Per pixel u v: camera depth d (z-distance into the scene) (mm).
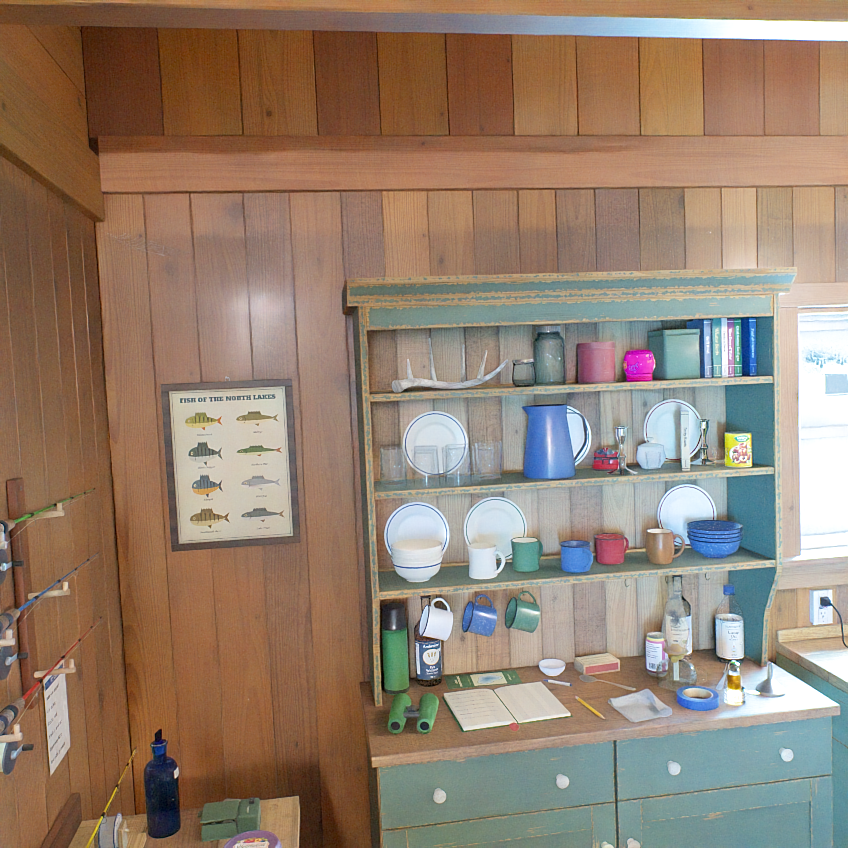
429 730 2095
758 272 2239
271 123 2342
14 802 1496
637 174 2487
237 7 1368
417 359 2432
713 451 2591
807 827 2202
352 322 2413
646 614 2592
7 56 1662
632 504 2561
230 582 2407
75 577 1942
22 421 1640
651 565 2349
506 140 2421
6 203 1614
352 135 2378
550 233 2484
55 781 1725
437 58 2401
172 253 2324
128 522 2353
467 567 2418
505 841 2076
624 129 2498
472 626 2273
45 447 1772
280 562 2425
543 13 1444
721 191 2558
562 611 2549
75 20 1387
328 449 2425
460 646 2507
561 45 2453
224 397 2363
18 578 1544
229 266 2350
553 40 2448
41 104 1773
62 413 1905
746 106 2552
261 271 2364
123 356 2322
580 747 2082
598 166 2467
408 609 2476
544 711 2186
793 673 2588
